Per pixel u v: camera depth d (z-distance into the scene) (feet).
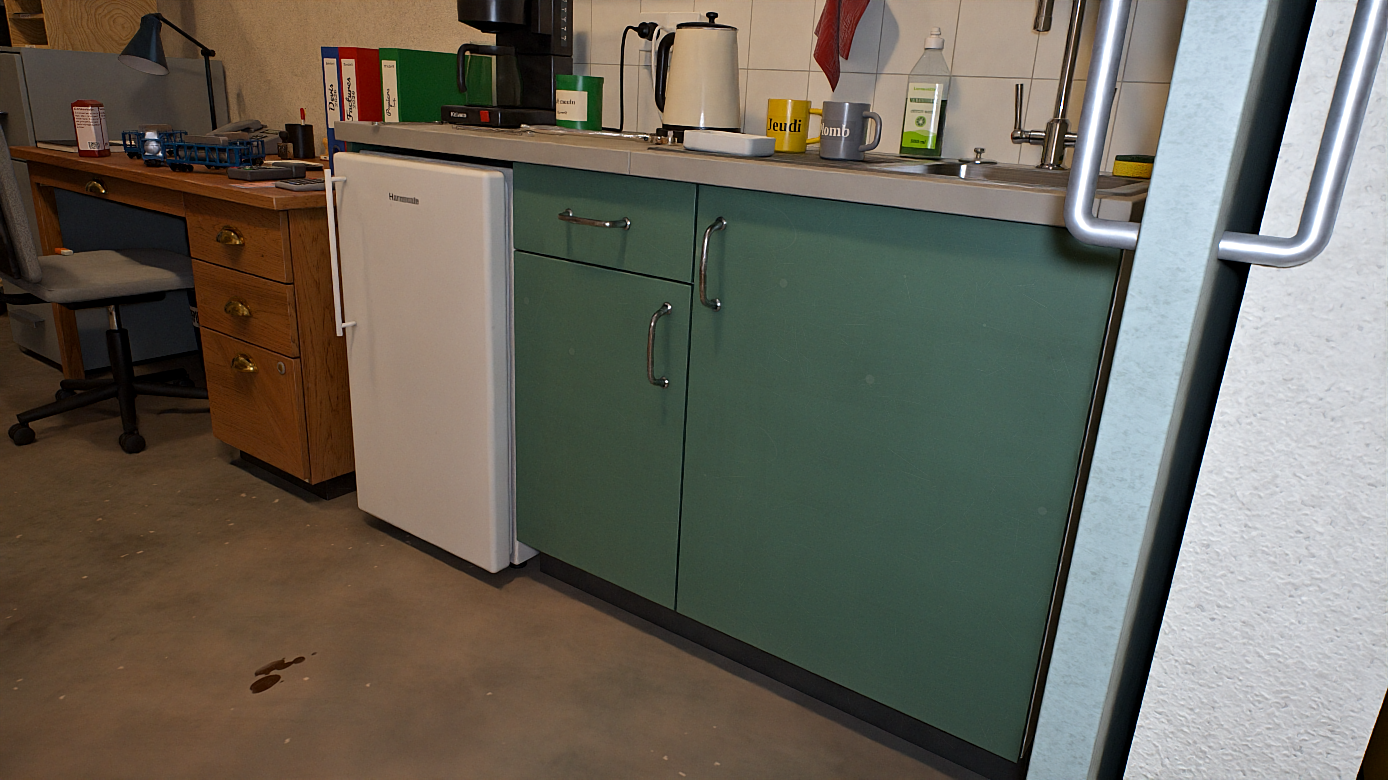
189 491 7.097
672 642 5.491
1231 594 1.827
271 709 4.712
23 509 6.662
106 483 7.152
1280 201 1.629
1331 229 1.538
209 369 7.314
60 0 8.879
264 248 6.410
